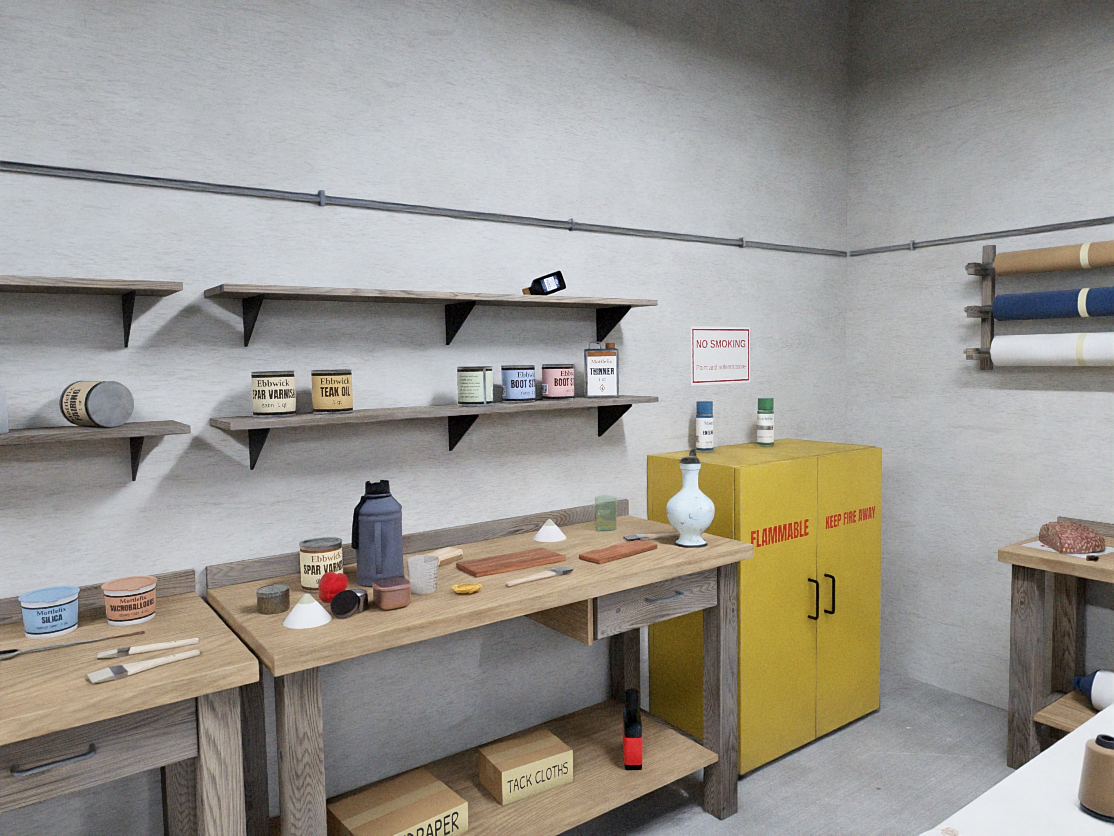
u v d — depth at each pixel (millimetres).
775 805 2606
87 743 1468
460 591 2001
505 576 2172
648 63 2955
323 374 2124
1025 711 2760
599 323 2844
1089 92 2896
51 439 1705
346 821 2049
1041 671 2772
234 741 1614
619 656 2895
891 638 3669
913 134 3447
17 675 1538
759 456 2930
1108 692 2680
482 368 2363
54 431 1754
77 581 1940
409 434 2449
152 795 2064
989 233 3191
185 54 2026
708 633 2521
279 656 1620
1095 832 1174
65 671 1554
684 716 2949
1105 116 2859
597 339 2859
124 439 1986
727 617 2492
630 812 2581
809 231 3571
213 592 2070
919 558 3535
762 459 2846
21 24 1821
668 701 3016
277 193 2157
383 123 2350
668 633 2995
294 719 1686
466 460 2574
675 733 2659
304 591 2060
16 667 1579
